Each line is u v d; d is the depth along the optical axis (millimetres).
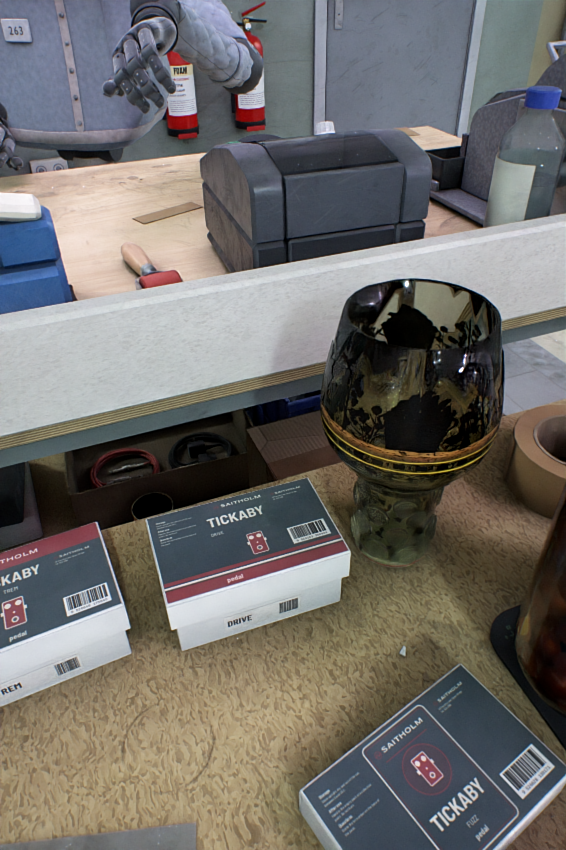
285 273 535
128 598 492
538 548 524
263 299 538
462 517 554
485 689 397
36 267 661
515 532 539
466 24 3269
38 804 374
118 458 1448
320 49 3057
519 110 811
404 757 365
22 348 483
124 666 445
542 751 366
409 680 433
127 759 394
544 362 2230
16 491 1191
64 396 520
